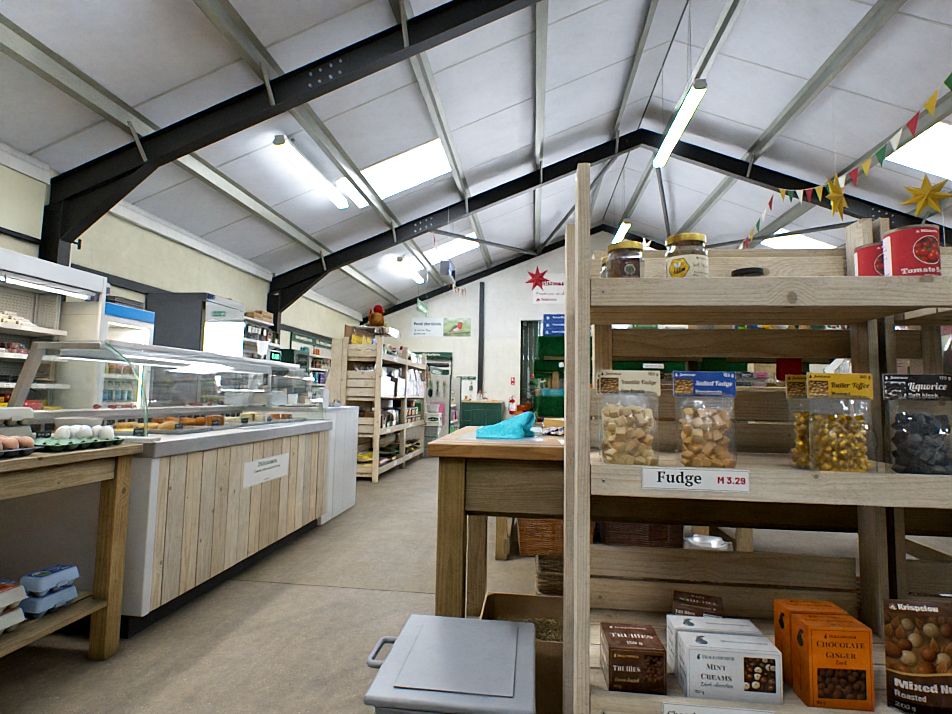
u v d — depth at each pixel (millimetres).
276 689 1711
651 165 9425
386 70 5144
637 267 894
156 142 4710
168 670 1810
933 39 5043
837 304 815
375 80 5226
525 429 1539
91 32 3692
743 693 810
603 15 5497
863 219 1120
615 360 3818
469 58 5404
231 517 2613
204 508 2396
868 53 5483
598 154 8351
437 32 4471
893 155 6905
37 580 1713
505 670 951
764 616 1121
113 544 1903
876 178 7362
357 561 3035
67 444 1719
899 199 7605
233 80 4579
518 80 6084
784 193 7712
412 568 2933
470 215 9261
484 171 8060
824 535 3813
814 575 1116
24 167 4479
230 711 1586
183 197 5962
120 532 1936
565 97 6811
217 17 3797
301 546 3306
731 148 8045
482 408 12286
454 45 5143
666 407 1184
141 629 2100
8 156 4339
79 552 2066
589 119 7632
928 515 1166
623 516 1246
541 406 3365
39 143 4476
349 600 2462
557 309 12909
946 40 5000
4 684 1696
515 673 947
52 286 4074
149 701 1626
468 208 8533
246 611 2313
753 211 9631
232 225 6943
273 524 3041
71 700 1620
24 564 2091
